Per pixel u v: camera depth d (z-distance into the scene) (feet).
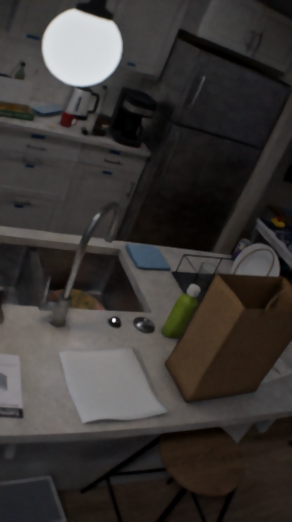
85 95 10.348
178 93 9.675
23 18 8.621
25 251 5.894
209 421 4.350
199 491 4.617
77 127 10.099
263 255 6.251
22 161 9.616
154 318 5.405
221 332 4.135
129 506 6.389
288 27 9.722
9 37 8.823
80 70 3.203
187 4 9.552
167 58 10.272
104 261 6.470
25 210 10.354
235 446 5.324
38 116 9.817
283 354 5.744
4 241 5.715
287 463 8.176
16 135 9.193
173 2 9.453
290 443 8.596
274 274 6.004
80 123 10.414
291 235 9.953
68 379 4.141
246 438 8.396
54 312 4.635
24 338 4.369
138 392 4.323
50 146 9.607
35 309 4.770
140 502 6.511
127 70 10.160
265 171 11.127
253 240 10.179
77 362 4.352
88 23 3.068
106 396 4.130
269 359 4.615
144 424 4.037
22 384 3.903
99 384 4.225
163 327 5.209
